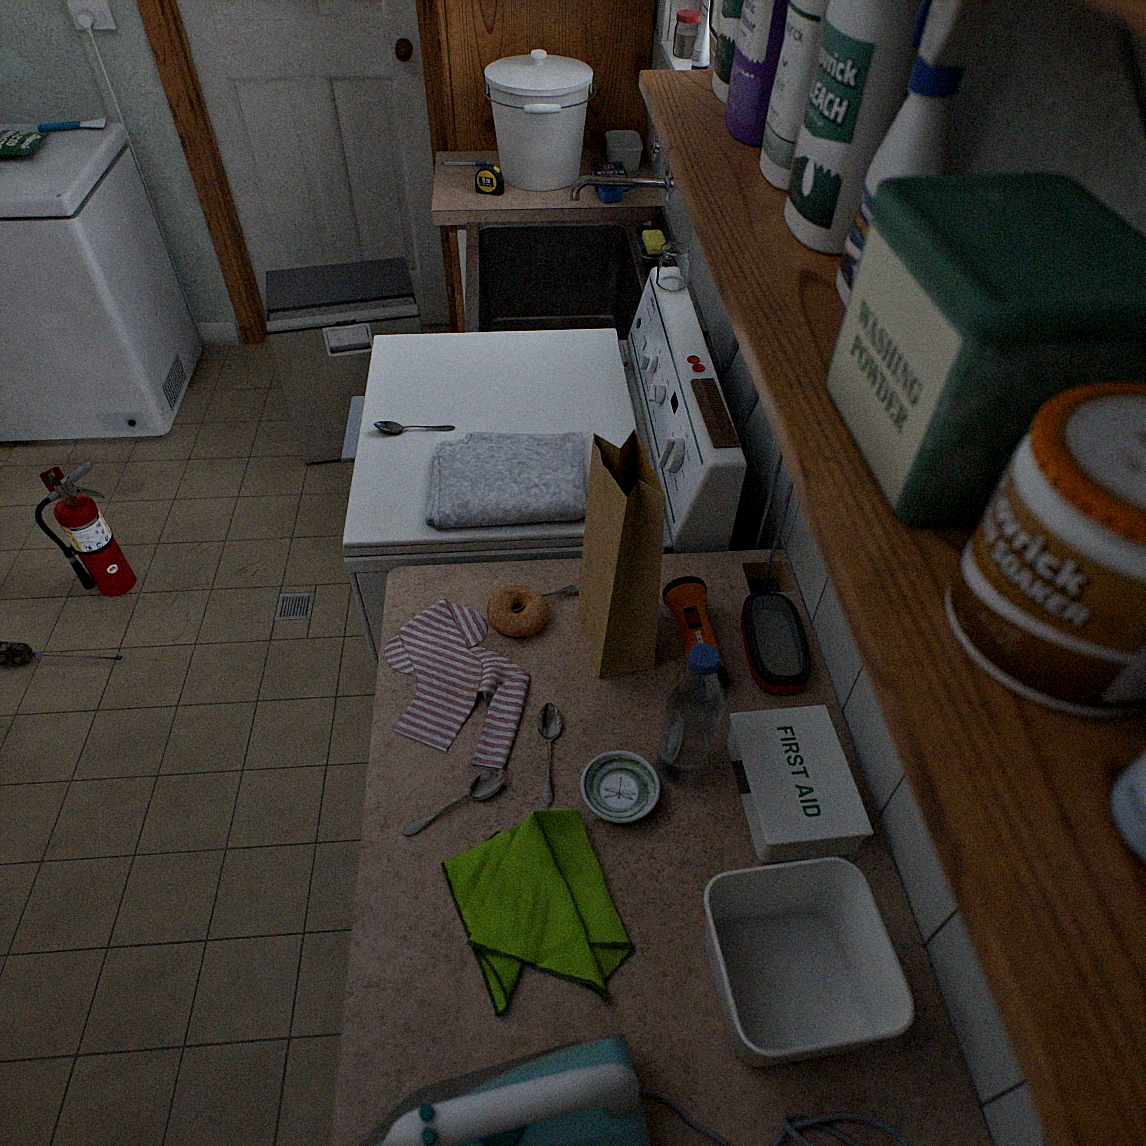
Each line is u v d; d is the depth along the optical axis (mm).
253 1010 1675
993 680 458
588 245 2183
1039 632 417
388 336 1658
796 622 1168
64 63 2580
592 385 1554
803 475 575
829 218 764
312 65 2709
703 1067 824
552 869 935
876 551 524
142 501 2686
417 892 937
